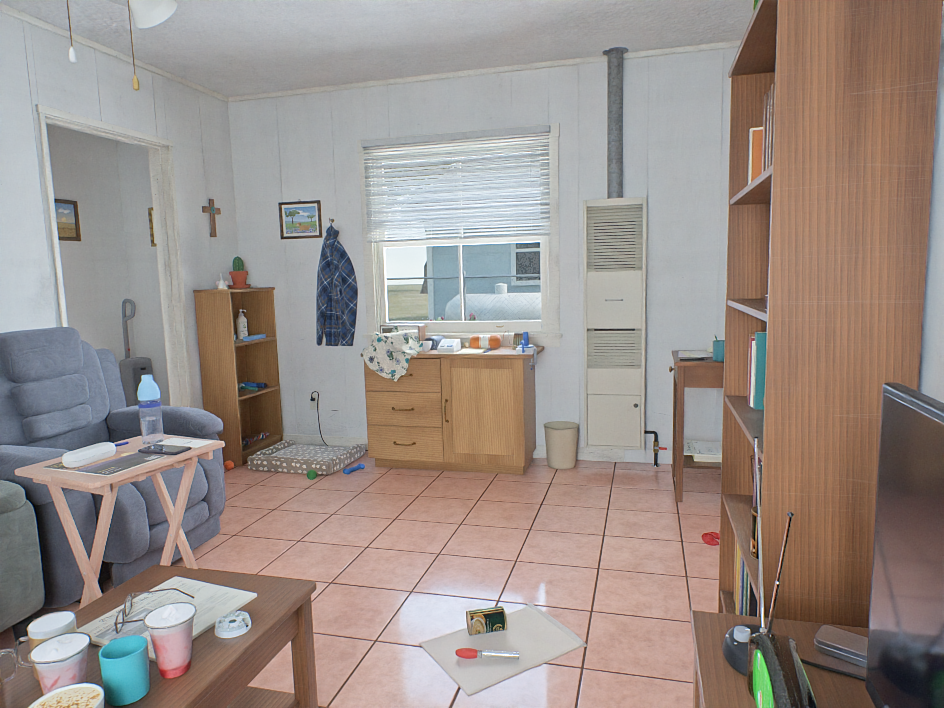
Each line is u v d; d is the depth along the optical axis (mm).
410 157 4108
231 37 3341
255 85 4171
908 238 1293
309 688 1648
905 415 762
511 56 3747
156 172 3921
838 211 1318
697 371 3234
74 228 4385
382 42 3464
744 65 1914
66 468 1903
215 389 4152
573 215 3949
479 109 4011
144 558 2516
